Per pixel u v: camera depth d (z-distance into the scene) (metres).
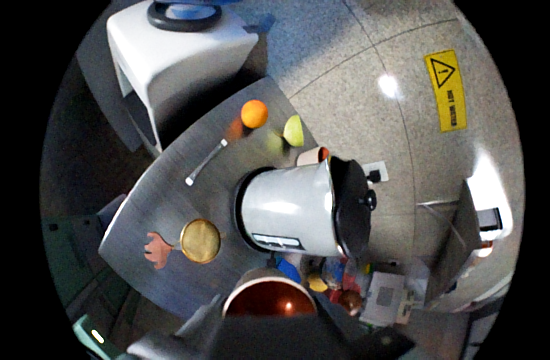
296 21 0.229
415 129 0.268
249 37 0.244
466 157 0.179
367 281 0.798
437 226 0.393
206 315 0.070
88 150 0.364
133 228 0.155
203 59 0.195
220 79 0.336
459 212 0.256
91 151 0.388
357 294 0.482
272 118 0.370
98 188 0.451
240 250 0.285
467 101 0.104
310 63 0.311
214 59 0.224
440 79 0.135
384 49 0.185
